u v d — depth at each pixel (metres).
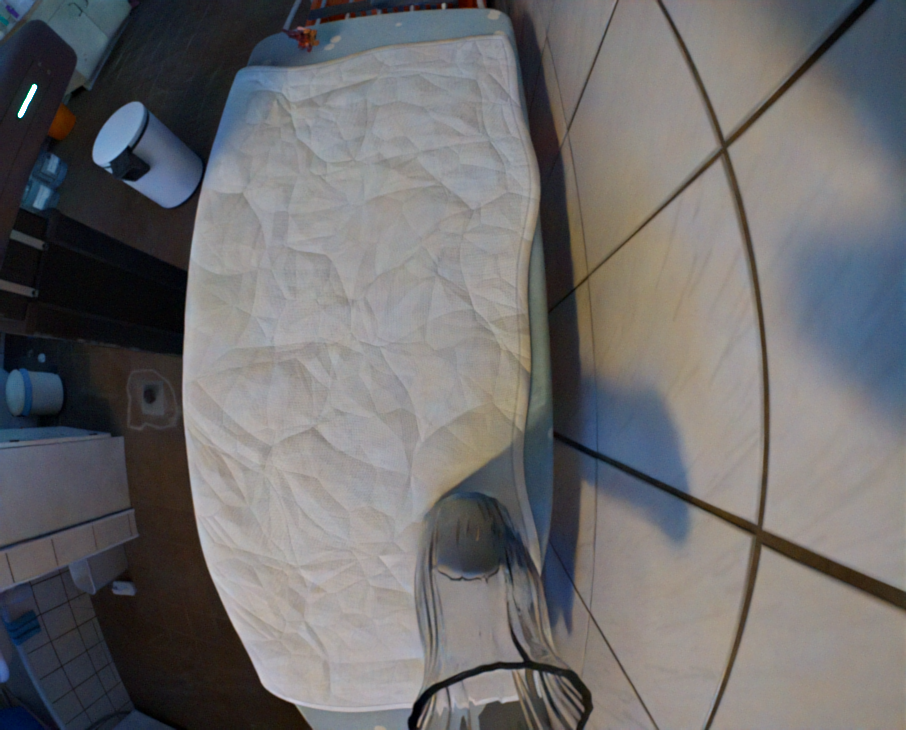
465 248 0.323
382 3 0.358
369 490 0.306
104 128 0.844
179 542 1.141
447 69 0.342
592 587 0.303
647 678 0.170
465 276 0.320
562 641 0.378
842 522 0.070
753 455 0.120
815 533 0.080
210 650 1.093
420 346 0.316
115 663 1.065
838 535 0.070
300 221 0.329
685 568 0.159
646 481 0.219
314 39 0.333
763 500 0.112
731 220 0.128
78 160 1.322
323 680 0.284
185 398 0.312
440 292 0.320
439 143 0.334
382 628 0.294
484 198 0.327
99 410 1.191
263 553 0.299
